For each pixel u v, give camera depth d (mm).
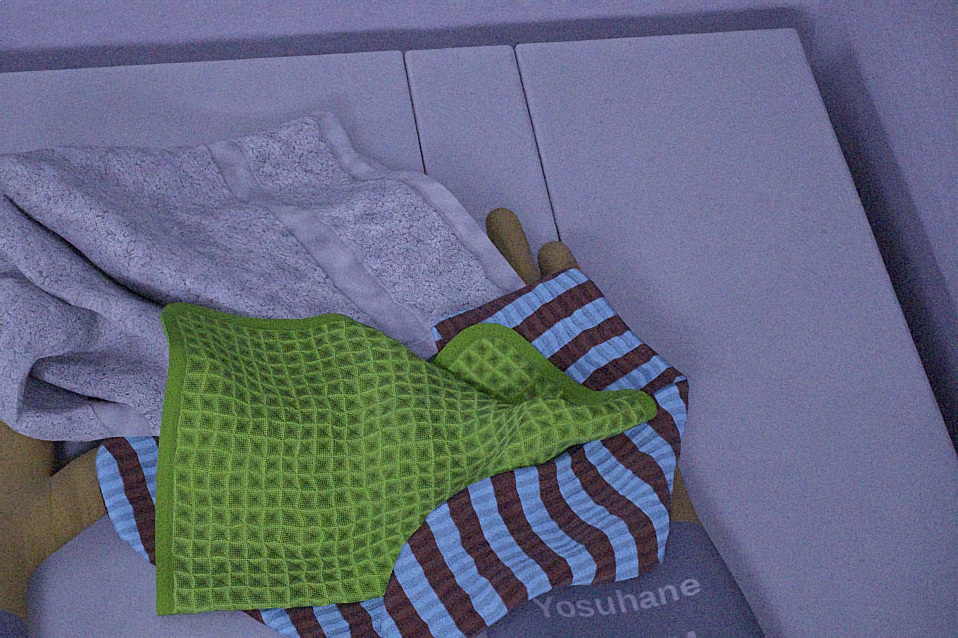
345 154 1238
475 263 1156
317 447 1066
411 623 1004
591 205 1230
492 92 1293
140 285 1114
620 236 1213
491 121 1276
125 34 1368
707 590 1020
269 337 1103
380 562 1038
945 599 1051
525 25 1394
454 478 1057
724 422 1123
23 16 1352
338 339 1104
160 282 1108
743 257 1203
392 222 1165
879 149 1308
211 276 1117
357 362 1094
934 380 1242
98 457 1064
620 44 1324
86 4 1352
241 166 1214
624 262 1200
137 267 1108
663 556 1028
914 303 1266
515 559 1017
